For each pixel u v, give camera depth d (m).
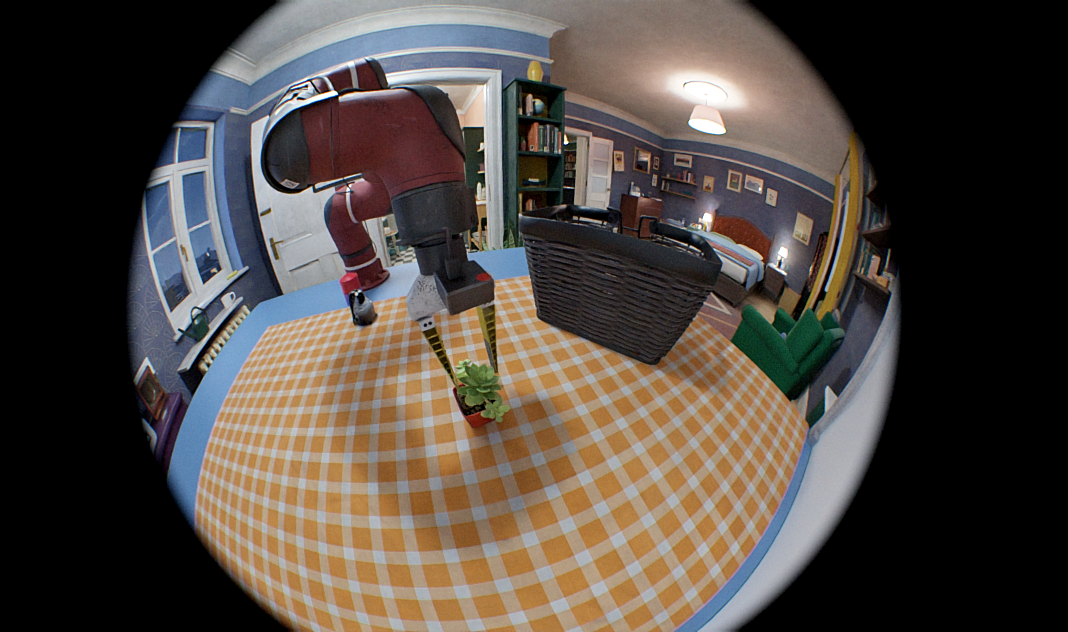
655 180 4.285
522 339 0.500
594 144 3.284
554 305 0.498
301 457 0.214
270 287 1.223
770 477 0.131
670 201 4.328
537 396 0.373
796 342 0.536
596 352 0.460
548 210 0.528
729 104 1.082
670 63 0.949
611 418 0.325
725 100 1.044
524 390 0.384
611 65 1.433
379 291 0.707
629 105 2.607
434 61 0.929
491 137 1.472
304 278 1.240
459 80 1.126
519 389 0.386
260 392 0.291
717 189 3.011
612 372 0.410
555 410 0.347
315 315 0.581
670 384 0.368
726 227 3.065
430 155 0.160
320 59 0.462
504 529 0.191
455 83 1.158
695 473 0.211
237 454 0.140
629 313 0.381
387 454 0.266
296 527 0.108
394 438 0.291
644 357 0.413
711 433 0.259
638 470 0.242
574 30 0.890
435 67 0.968
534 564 0.149
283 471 0.176
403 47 0.744
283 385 0.330
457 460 0.273
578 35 0.964
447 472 0.256
